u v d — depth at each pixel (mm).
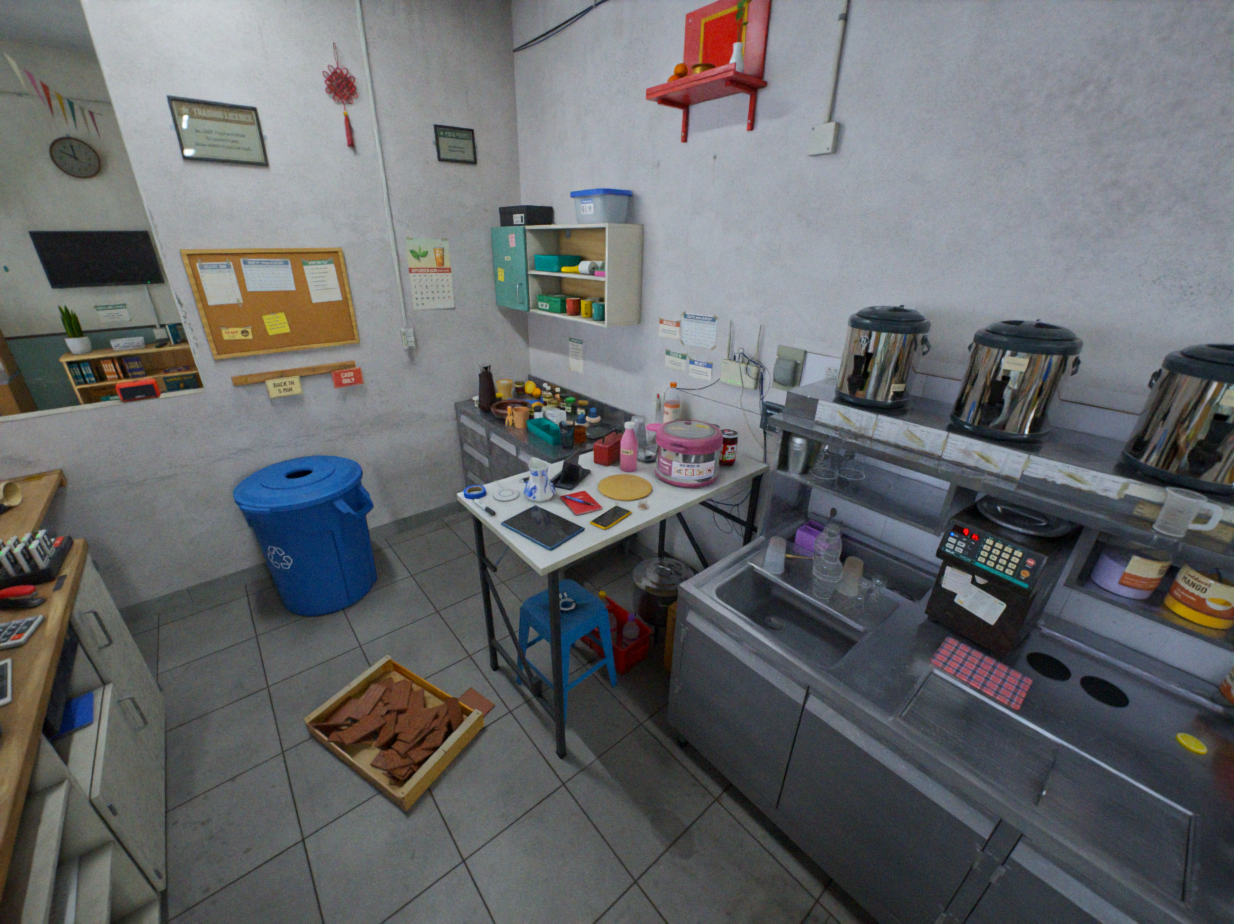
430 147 2706
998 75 1281
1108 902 881
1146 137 1112
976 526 1269
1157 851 917
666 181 2219
